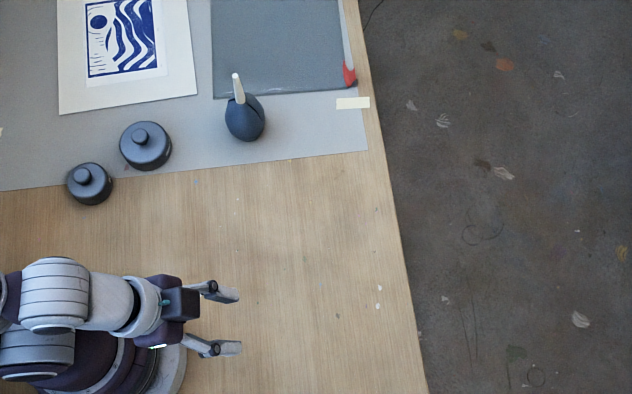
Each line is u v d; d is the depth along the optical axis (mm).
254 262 806
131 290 430
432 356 1632
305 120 886
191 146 870
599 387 1603
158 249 812
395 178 1827
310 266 804
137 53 927
